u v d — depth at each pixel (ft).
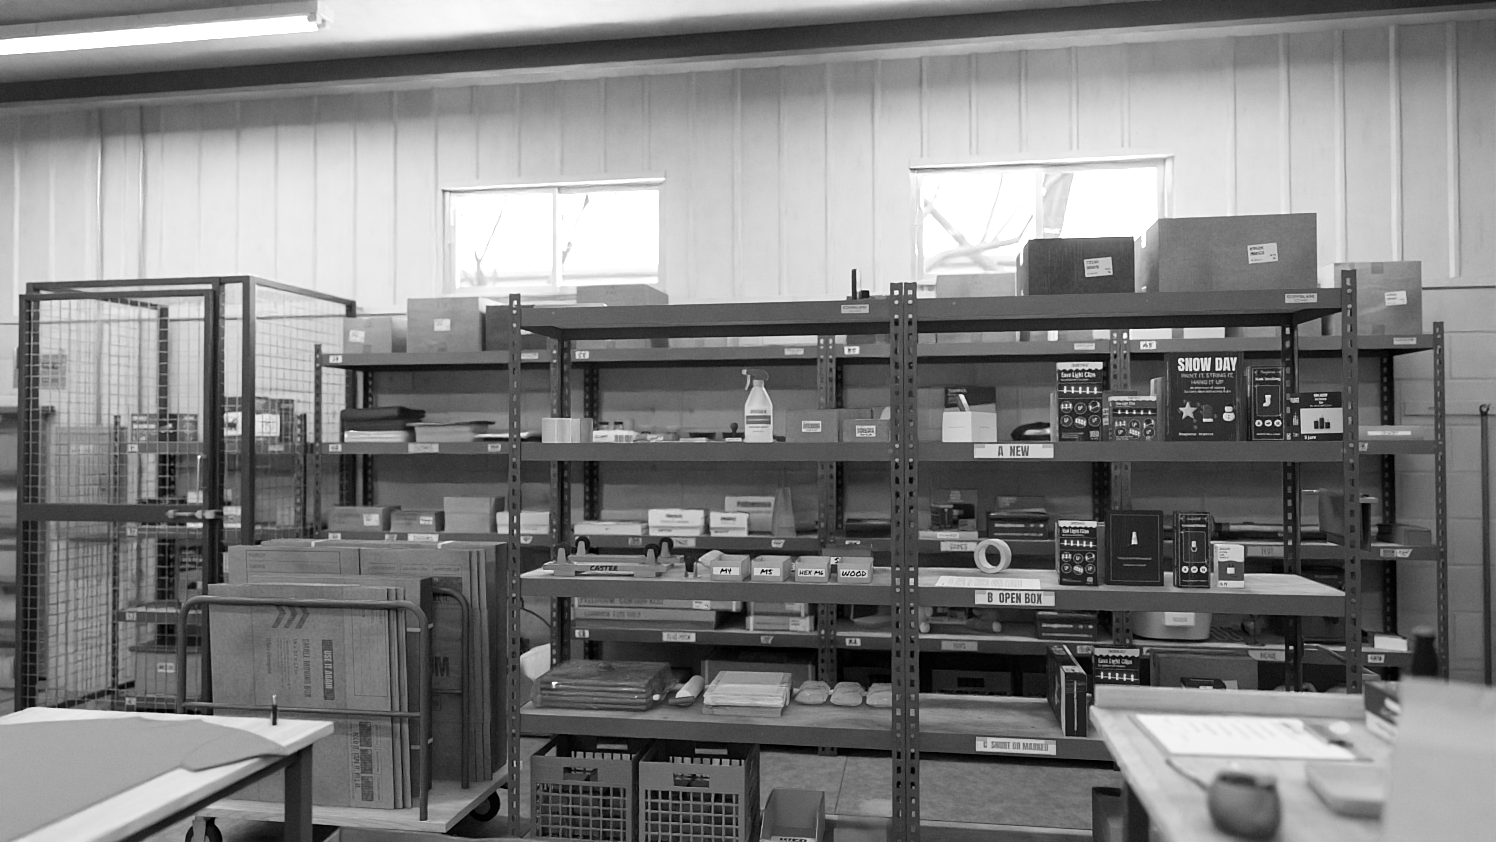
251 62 15.774
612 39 14.886
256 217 17.490
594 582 10.001
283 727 6.941
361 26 14.410
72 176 18.121
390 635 10.253
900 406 9.516
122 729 6.853
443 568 11.092
